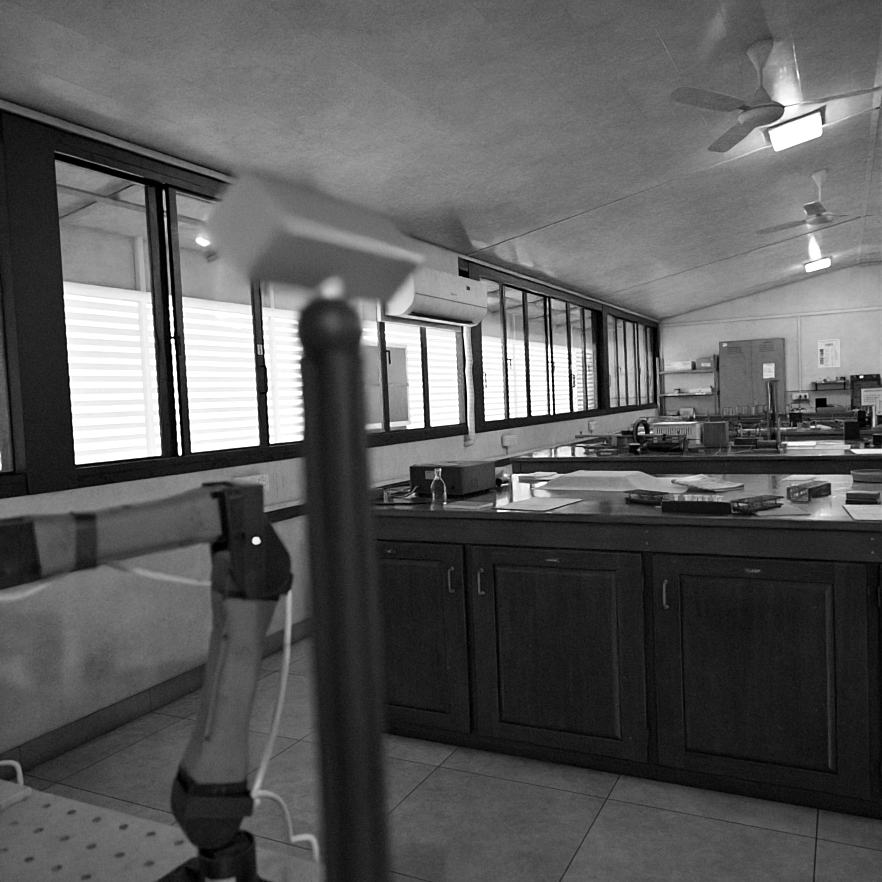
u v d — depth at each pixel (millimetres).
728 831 2289
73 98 2925
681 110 4333
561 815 2416
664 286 9818
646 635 2541
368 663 302
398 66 3213
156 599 3452
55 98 2899
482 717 2802
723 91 4202
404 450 5417
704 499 2794
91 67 2762
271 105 3296
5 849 1017
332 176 4167
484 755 2845
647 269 8515
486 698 2790
